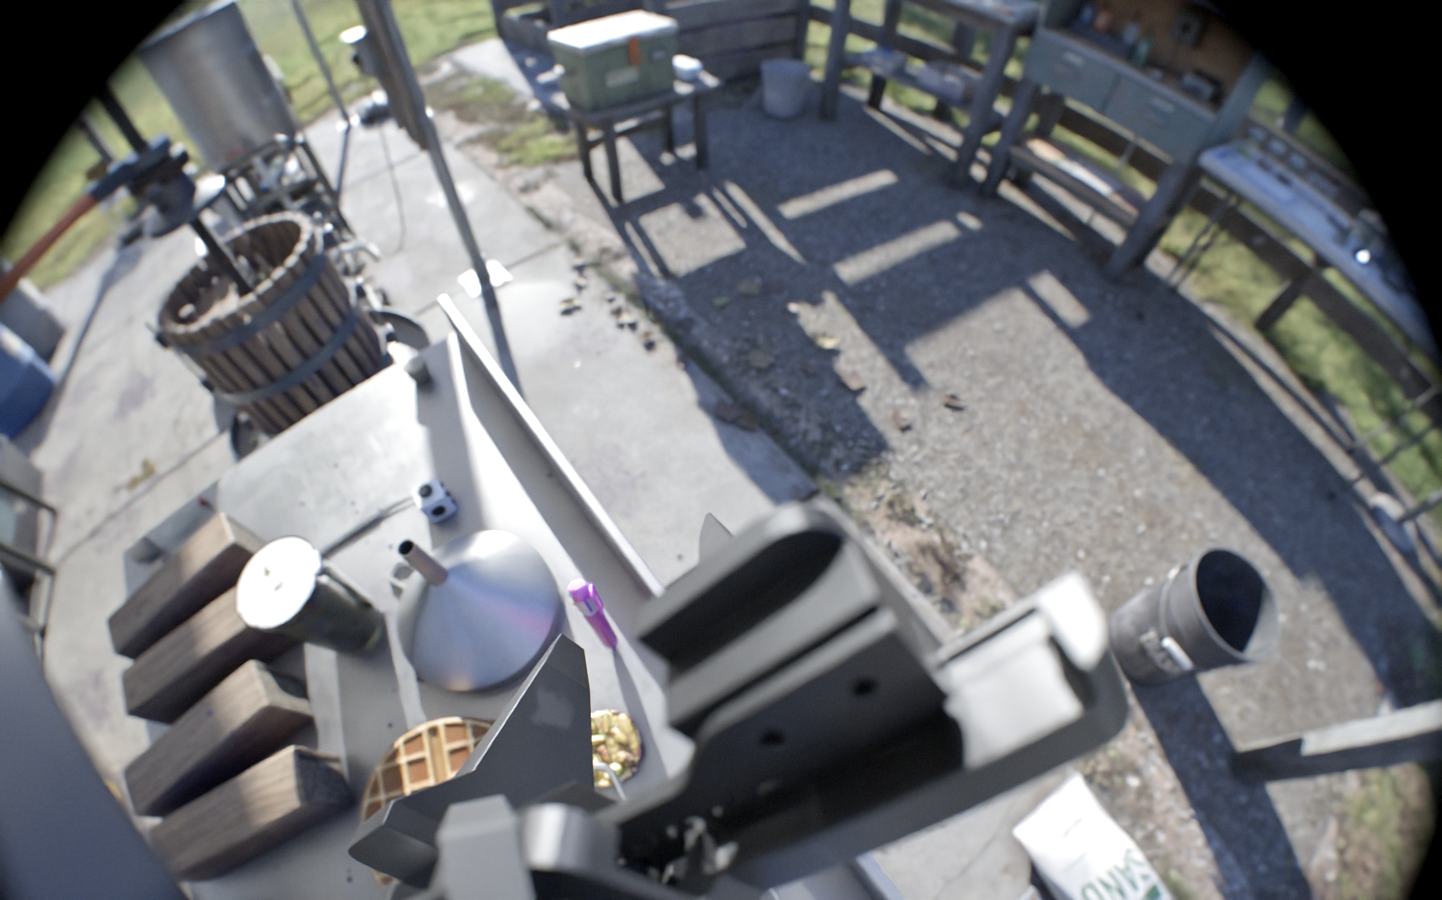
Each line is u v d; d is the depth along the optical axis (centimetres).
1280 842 108.7
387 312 121.3
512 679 47.8
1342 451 164.6
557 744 14.3
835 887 41.1
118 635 43.9
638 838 7.1
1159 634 114.5
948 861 115.2
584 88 178.3
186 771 38.6
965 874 113.7
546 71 313.3
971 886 112.5
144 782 37.9
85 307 235.7
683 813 6.6
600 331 187.2
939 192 228.2
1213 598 118.7
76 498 168.9
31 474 167.6
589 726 15.5
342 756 45.9
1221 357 184.4
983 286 197.0
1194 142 135.5
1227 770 118.5
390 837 10.2
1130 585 142.2
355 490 58.2
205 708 40.8
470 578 44.0
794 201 222.5
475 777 12.1
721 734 5.6
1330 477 158.8
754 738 5.6
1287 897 102.4
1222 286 202.4
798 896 40.9
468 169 248.8
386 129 287.4
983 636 5.9
